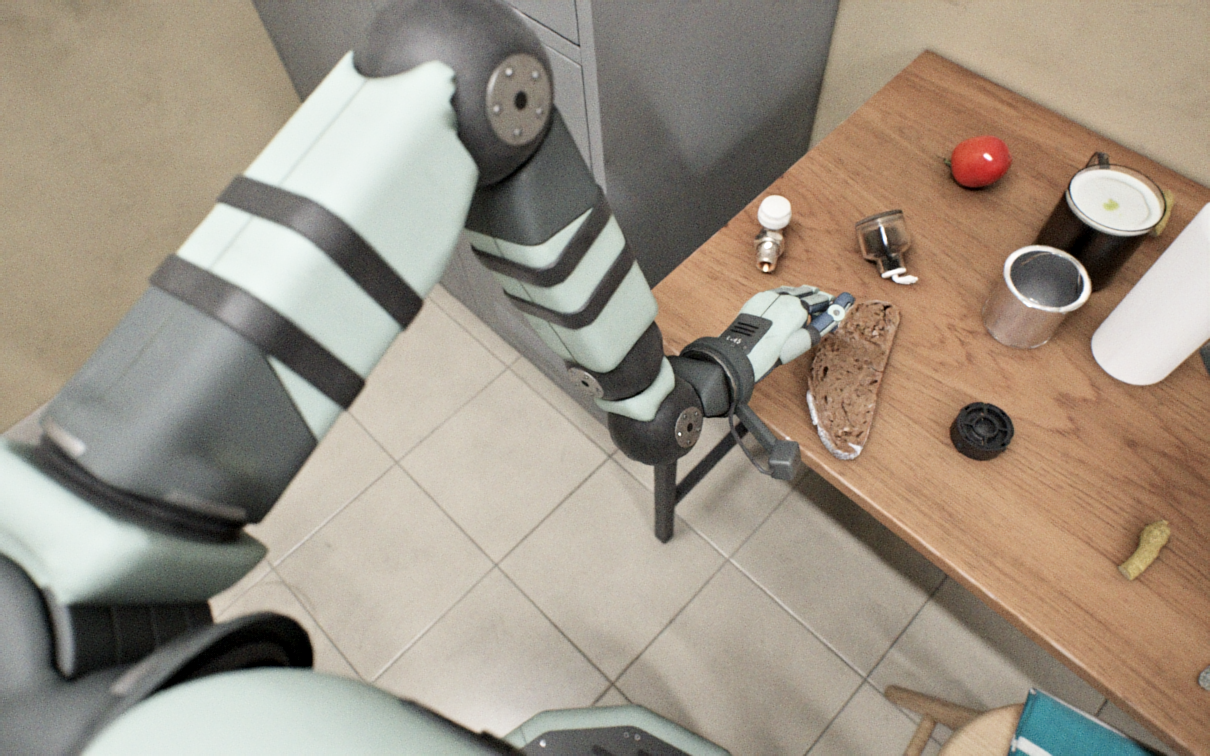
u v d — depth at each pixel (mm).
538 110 358
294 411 314
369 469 1587
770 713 1314
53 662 259
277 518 1546
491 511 1526
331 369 319
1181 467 712
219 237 315
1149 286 684
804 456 750
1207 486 702
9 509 271
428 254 343
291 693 241
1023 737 865
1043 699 873
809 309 653
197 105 1478
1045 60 916
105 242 1508
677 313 832
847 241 865
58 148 1344
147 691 240
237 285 291
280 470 317
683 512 1501
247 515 310
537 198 393
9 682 249
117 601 283
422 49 326
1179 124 855
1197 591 657
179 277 307
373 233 317
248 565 326
